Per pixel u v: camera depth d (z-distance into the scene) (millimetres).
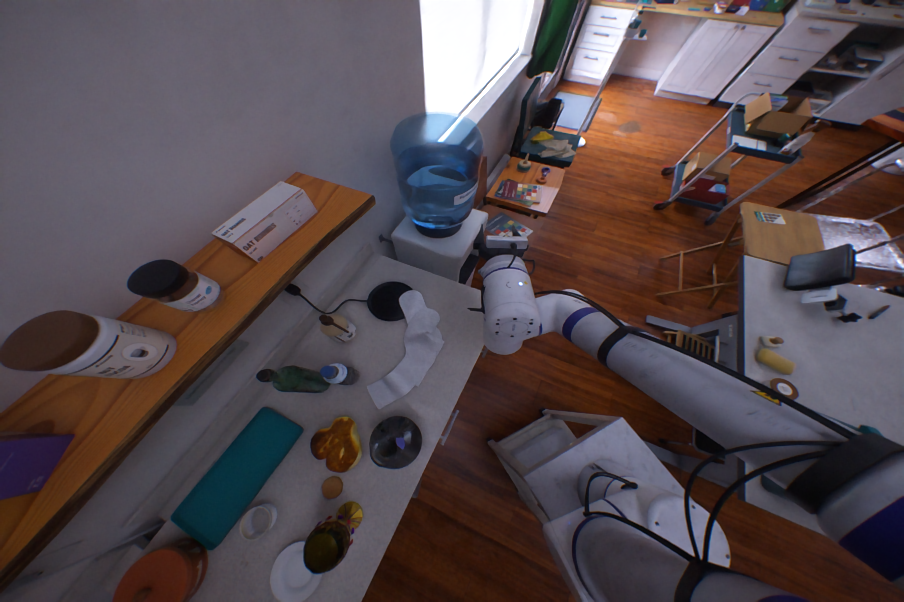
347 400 823
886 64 2467
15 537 303
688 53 2891
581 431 1546
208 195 475
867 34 2625
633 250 2177
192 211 464
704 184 2228
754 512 1361
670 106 3225
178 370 392
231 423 786
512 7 1446
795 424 270
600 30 3001
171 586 581
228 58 414
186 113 399
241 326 438
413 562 1282
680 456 1437
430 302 986
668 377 368
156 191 409
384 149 870
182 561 601
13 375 363
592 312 528
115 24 310
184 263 487
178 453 677
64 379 388
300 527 678
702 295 1970
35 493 322
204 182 460
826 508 235
